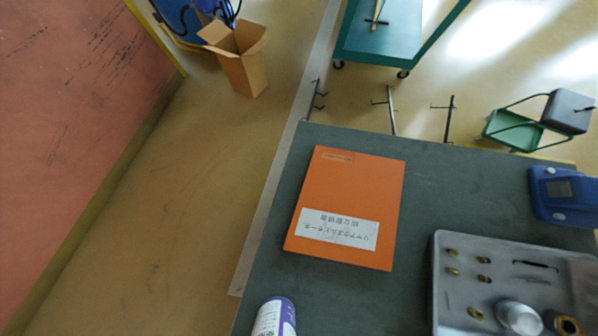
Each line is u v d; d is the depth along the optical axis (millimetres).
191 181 1191
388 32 1398
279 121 1368
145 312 951
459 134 1387
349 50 1324
